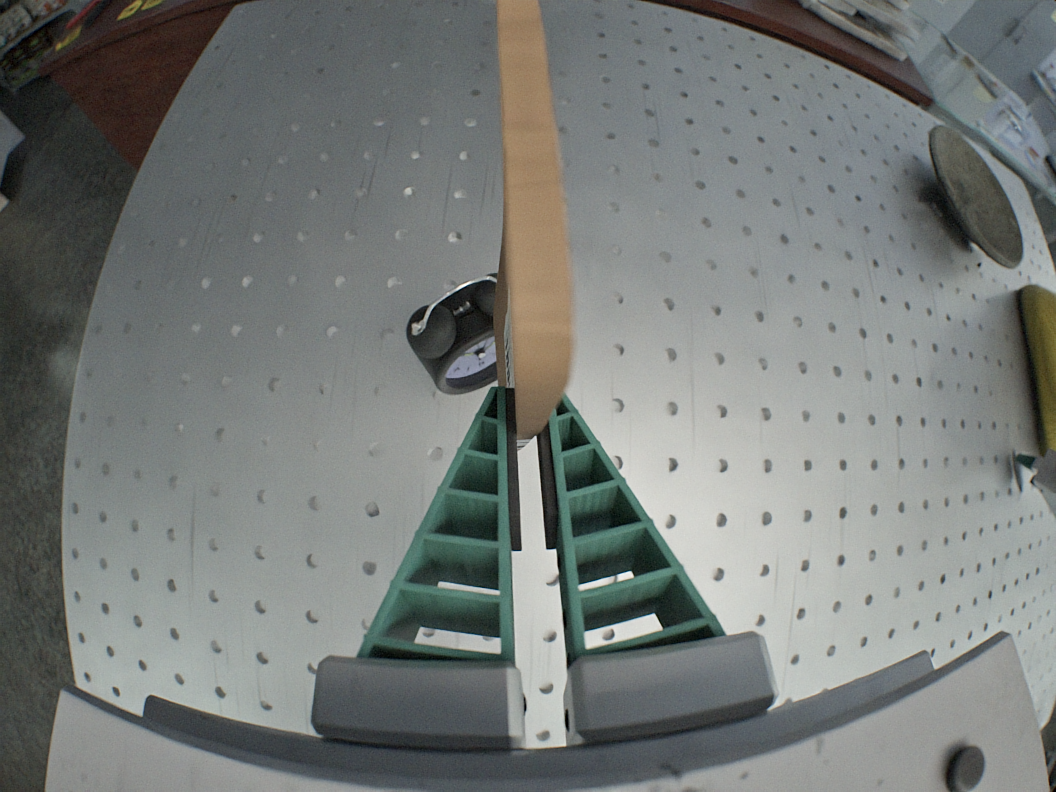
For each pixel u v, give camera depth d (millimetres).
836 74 562
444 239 432
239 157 436
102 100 682
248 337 398
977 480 438
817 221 481
